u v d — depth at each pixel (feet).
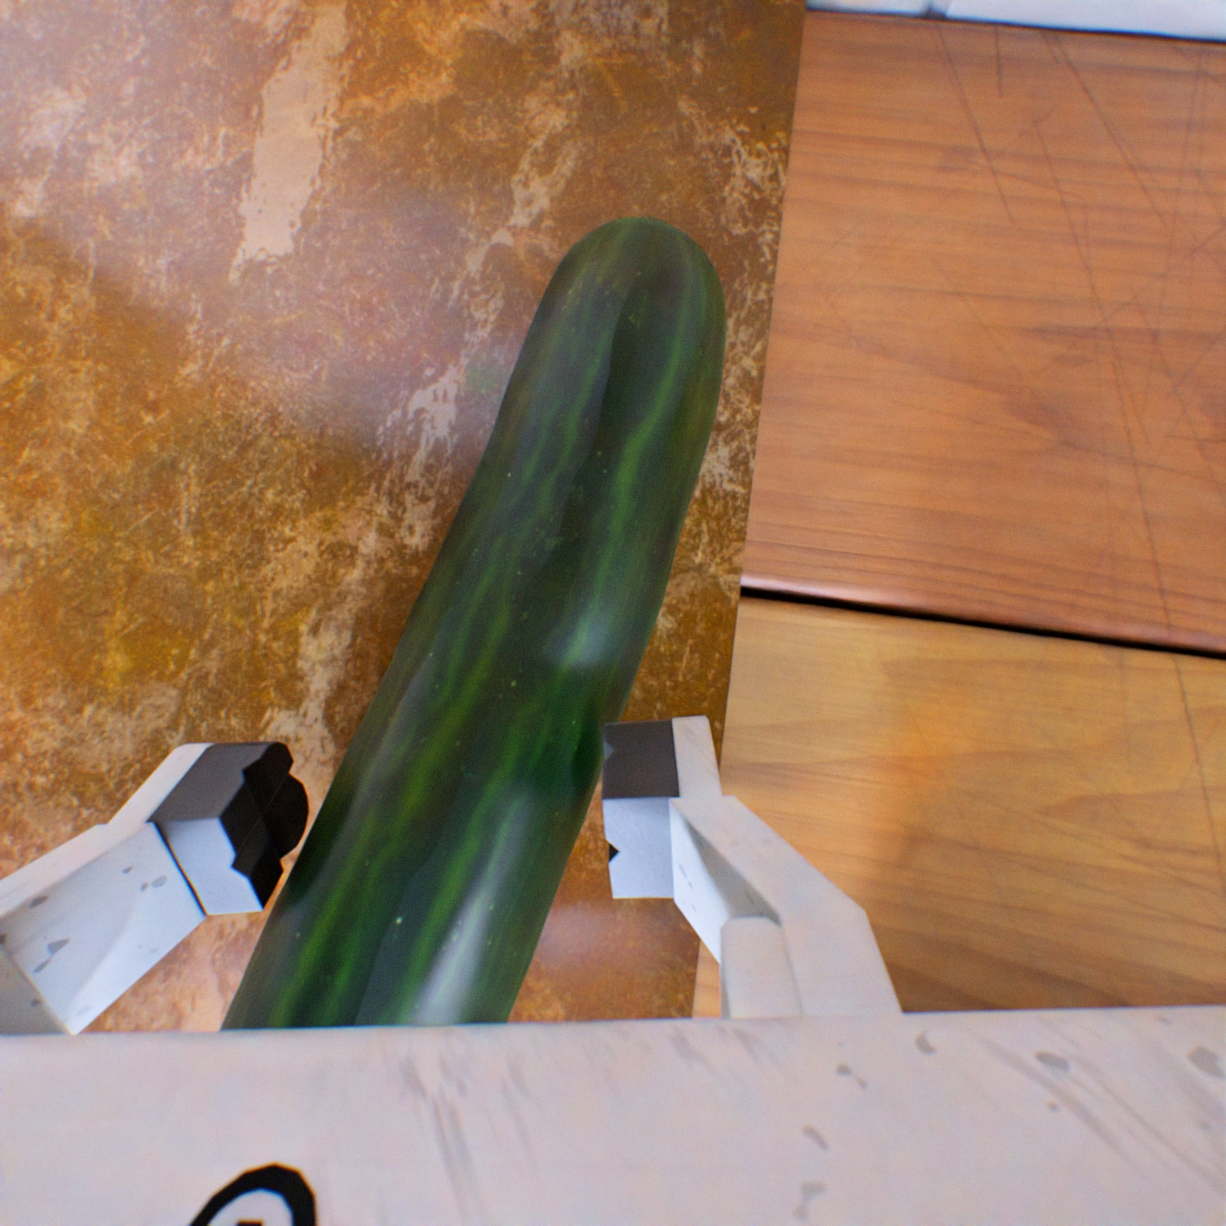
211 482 0.428
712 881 0.243
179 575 0.419
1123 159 0.442
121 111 0.476
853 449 0.418
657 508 0.323
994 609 0.400
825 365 0.427
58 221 0.463
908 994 0.367
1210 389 0.415
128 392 0.441
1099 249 0.433
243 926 0.384
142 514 0.427
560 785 0.298
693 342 0.326
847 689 0.395
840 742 0.390
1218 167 0.439
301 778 0.396
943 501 0.410
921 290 0.433
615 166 0.453
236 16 0.485
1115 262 0.431
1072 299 0.428
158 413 0.437
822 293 0.435
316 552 0.418
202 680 0.408
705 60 0.464
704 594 0.404
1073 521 0.405
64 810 0.399
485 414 0.428
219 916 0.386
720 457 0.418
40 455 0.436
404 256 0.449
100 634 0.415
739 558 0.407
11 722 0.409
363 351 0.439
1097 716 0.387
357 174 0.460
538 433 0.303
